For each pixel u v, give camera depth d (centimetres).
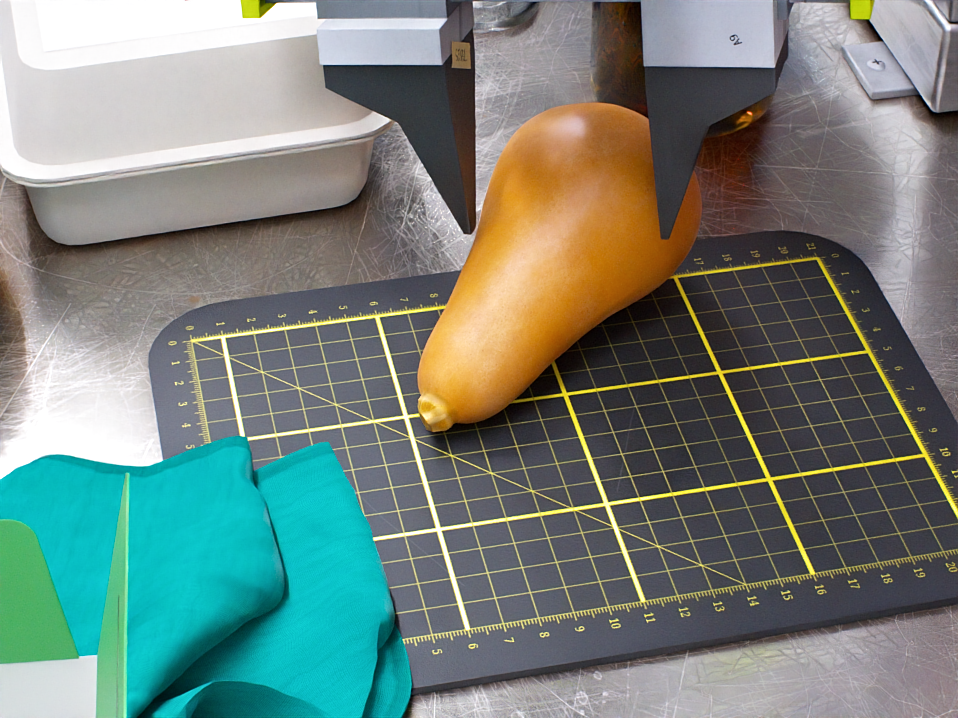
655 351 68.2
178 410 65.9
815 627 59.5
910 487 63.5
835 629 59.5
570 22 84.1
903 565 61.0
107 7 70.5
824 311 69.9
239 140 70.7
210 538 59.4
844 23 84.3
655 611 59.6
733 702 57.5
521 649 58.5
